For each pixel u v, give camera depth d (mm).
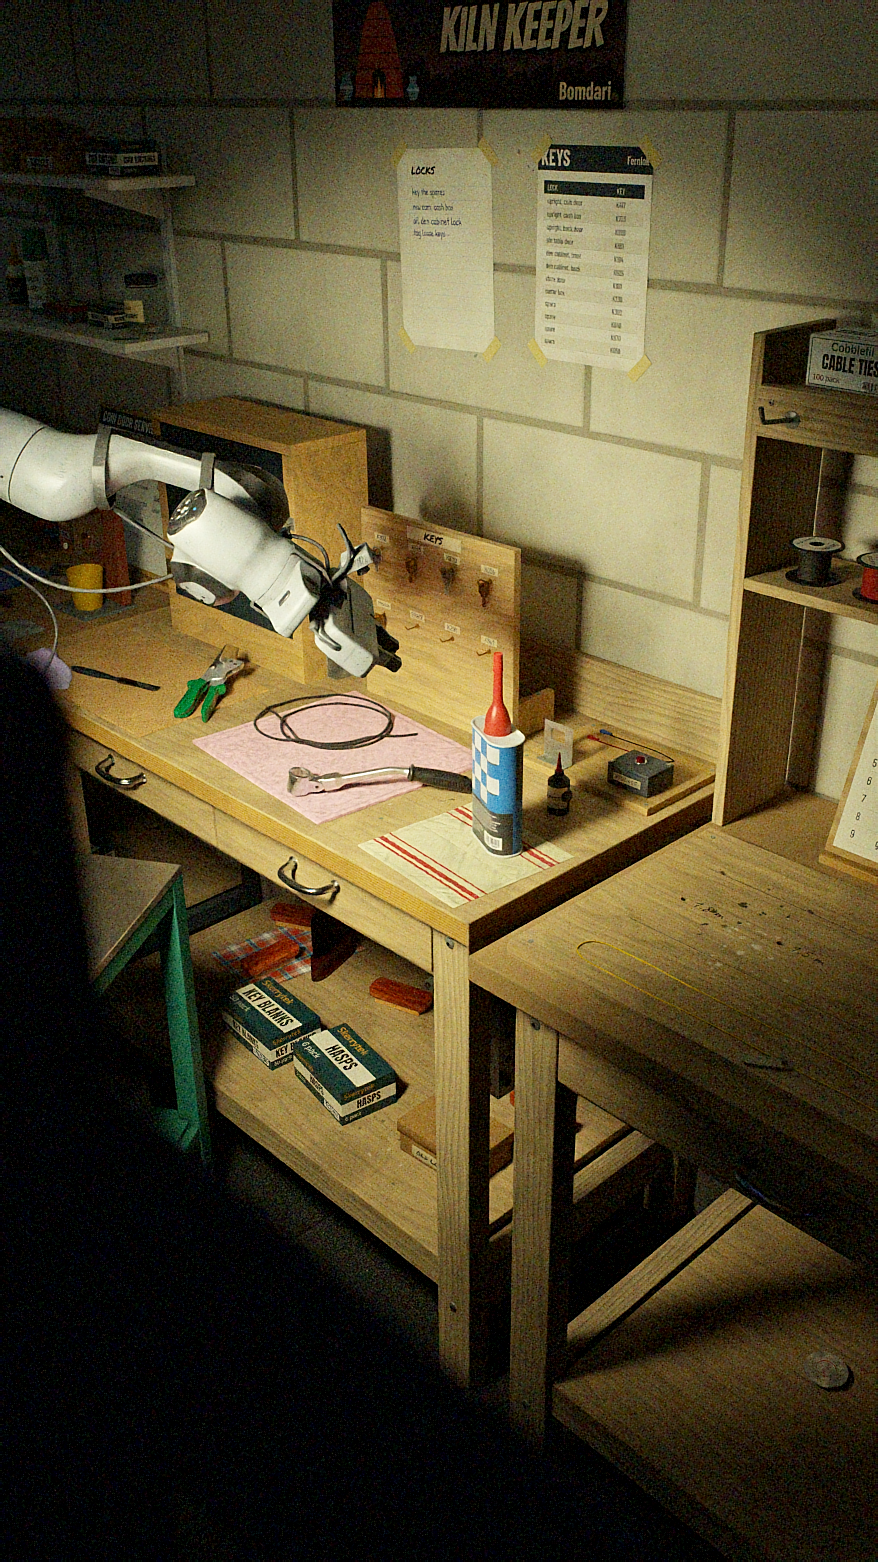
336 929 2791
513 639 2092
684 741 2153
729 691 1859
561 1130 1731
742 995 1556
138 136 2696
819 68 1685
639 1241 2464
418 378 2349
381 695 2368
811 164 1730
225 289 2653
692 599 2080
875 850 1806
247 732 2232
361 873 1862
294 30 2302
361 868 1859
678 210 1886
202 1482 90
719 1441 1839
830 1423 1862
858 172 1690
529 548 2288
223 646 2565
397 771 2021
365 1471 72
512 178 2072
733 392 1914
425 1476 67
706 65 1790
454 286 2222
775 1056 1458
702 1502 1760
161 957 2285
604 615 2216
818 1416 1872
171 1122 2428
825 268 1760
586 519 2180
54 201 2960
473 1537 65
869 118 1660
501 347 2193
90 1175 87
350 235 2359
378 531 2238
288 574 1667
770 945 1645
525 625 2352
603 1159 2348
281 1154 2407
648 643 2168
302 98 2339
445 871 1840
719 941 1654
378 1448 70
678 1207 2488
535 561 2290
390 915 1916
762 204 1794
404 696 2324
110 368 3027
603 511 2150
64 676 2428
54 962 88
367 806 2005
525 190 2062
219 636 2565
